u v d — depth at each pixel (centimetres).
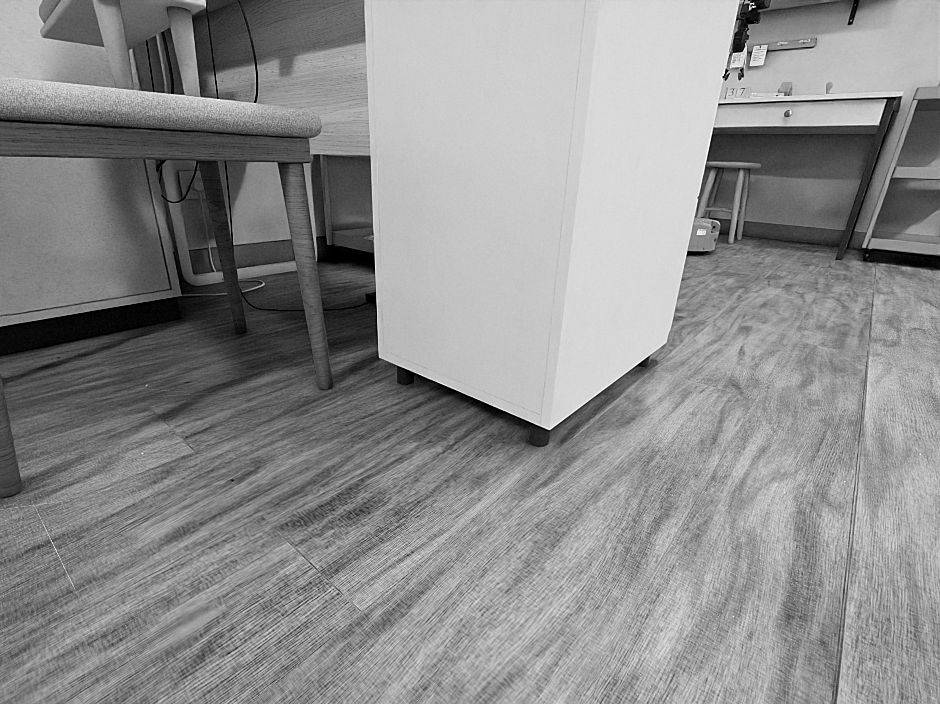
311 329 79.6
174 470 61.6
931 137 241.9
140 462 62.9
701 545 52.4
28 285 91.0
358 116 93.3
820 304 152.4
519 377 65.7
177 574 46.4
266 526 52.9
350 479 61.1
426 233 69.9
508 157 57.3
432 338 75.4
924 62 236.3
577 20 47.7
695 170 82.7
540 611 43.9
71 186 91.9
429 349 76.6
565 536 53.0
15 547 48.7
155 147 56.2
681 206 82.2
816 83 265.6
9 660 37.9
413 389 85.8
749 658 40.3
